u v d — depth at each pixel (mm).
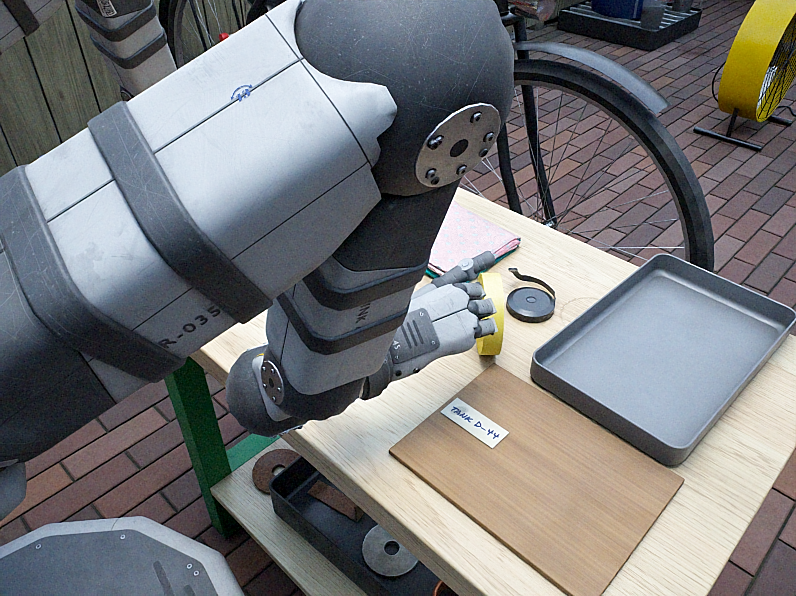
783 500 1238
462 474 537
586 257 793
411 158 231
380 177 241
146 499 1245
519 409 593
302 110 214
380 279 312
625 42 3362
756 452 562
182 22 2102
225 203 210
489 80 227
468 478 534
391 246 293
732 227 1998
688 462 554
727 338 675
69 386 231
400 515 514
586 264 782
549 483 530
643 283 748
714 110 2722
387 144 226
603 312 704
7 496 250
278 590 1100
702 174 2273
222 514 1130
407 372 510
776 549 1159
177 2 1870
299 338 353
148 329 231
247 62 227
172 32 1966
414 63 214
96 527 921
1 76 1796
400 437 575
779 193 2165
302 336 342
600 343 669
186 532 1184
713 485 536
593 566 474
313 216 233
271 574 1122
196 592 846
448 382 628
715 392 615
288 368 383
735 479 541
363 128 214
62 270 206
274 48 227
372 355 381
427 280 757
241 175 210
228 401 467
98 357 225
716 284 723
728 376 632
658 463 546
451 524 508
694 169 2298
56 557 885
